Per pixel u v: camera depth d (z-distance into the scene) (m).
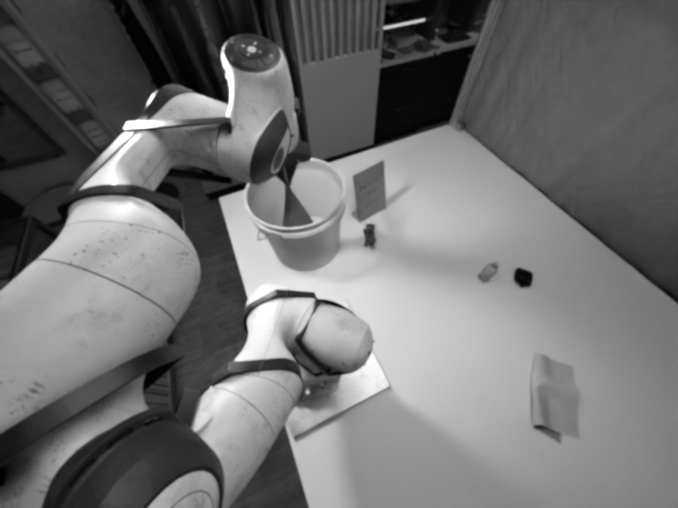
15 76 1.672
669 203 0.804
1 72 1.636
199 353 1.641
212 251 2.049
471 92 1.271
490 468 0.654
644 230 0.878
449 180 1.198
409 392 0.748
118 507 0.146
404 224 1.070
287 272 0.965
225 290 1.868
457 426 0.702
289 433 0.703
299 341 0.433
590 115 0.898
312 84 1.904
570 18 0.856
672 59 0.700
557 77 0.945
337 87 1.993
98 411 0.176
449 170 1.234
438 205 1.120
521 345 0.808
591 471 0.646
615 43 0.786
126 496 0.150
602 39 0.804
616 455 0.661
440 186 1.180
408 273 0.950
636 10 0.725
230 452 0.271
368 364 0.774
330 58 1.836
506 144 1.221
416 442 0.686
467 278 0.933
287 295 0.471
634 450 0.666
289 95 0.374
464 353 0.800
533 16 0.947
